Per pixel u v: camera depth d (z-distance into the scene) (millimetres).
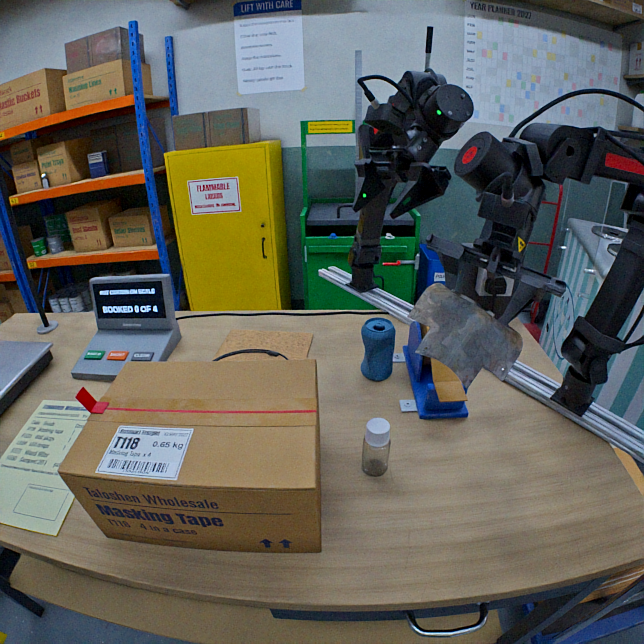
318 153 2214
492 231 381
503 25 1734
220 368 511
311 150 2205
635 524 383
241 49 1887
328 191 2335
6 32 1672
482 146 355
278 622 798
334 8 1757
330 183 2308
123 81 1602
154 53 1876
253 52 1898
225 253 2102
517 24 1719
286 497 345
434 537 422
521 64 1847
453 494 479
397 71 1939
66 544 388
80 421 601
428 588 362
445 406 613
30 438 550
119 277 785
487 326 392
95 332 896
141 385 475
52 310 2599
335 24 1808
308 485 340
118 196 2354
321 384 709
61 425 587
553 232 2177
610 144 350
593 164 352
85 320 958
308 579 380
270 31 1833
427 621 784
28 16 1640
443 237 2460
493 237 380
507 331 356
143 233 2079
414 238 1943
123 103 1616
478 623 376
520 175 360
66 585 810
